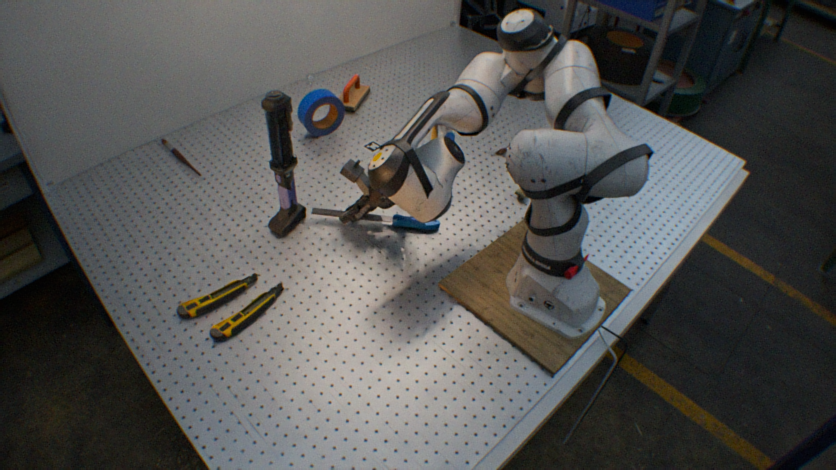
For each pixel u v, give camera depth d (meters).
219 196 1.343
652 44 2.725
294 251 1.213
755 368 1.993
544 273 1.035
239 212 1.302
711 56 3.229
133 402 1.810
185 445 1.710
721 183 1.474
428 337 1.056
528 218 1.039
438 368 1.005
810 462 1.680
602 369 1.992
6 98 1.125
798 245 2.547
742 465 1.691
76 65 1.233
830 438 1.197
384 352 1.027
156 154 1.470
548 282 1.037
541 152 0.866
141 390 1.848
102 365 1.910
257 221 1.281
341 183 1.396
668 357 2.035
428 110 1.024
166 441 1.714
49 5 1.101
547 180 0.881
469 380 0.988
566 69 0.962
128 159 1.450
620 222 1.327
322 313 1.089
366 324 1.074
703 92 3.083
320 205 1.330
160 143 1.510
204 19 1.425
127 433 1.721
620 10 2.470
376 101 1.714
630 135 1.632
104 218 1.270
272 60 1.674
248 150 1.492
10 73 1.117
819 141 3.366
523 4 4.214
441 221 1.304
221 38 1.499
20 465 1.587
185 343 1.019
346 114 1.651
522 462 1.720
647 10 2.361
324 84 1.782
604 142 0.868
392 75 1.844
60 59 1.193
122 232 1.236
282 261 1.189
